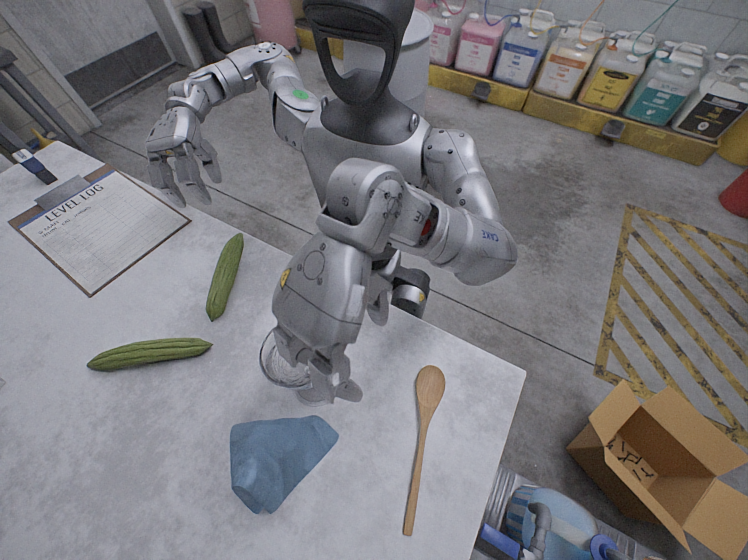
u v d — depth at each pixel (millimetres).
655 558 778
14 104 1873
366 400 487
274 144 2197
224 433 461
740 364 1438
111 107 2400
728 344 1486
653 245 1786
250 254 625
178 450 449
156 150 503
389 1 311
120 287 583
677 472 1117
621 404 1084
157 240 634
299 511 415
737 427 1300
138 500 418
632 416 1165
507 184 2024
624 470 980
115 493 422
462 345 535
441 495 426
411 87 1647
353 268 235
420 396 482
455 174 424
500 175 2067
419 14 1617
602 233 1826
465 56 2354
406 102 1701
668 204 1954
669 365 1432
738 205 1878
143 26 2437
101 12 2193
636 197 1981
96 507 413
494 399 491
